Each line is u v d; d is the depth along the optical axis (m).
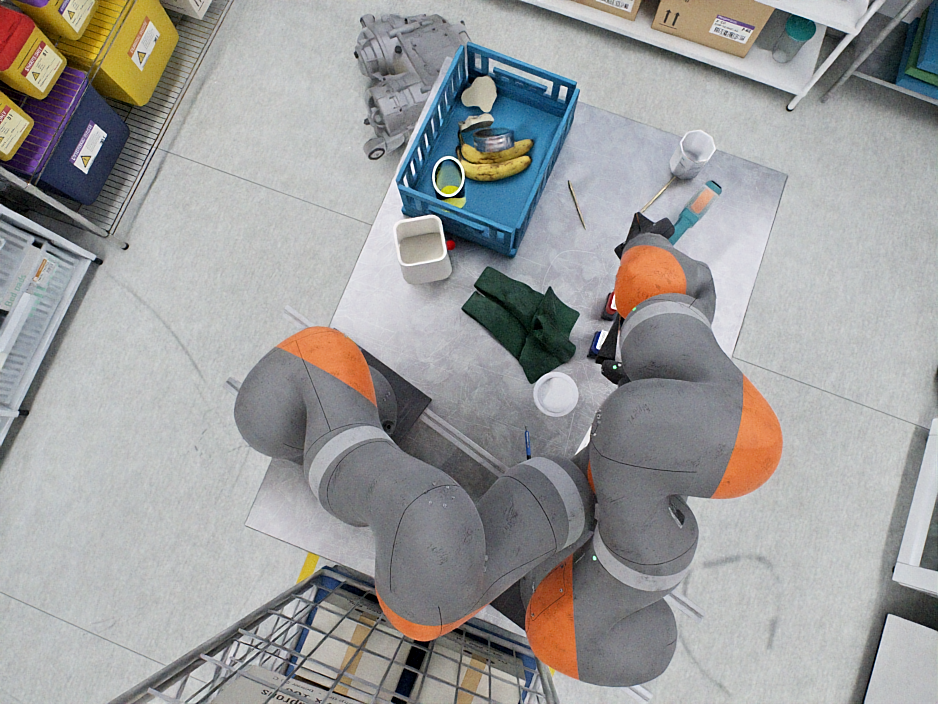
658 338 0.850
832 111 2.631
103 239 2.518
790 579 2.304
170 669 1.062
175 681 1.091
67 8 1.932
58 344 2.443
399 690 2.056
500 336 1.467
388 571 0.733
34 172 1.950
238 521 2.331
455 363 1.476
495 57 1.446
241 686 1.213
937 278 2.506
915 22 2.407
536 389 1.324
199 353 2.440
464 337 1.486
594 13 2.548
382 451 0.846
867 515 2.344
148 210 2.540
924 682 1.909
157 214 2.538
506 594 1.352
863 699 2.227
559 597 0.923
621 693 2.234
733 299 1.506
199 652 1.169
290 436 0.995
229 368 2.430
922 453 2.385
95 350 2.440
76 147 2.193
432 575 0.709
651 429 0.699
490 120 1.501
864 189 2.571
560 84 1.445
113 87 2.338
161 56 2.444
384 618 1.963
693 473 0.700
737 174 1.561
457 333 1.488
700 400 0.712
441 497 0.732
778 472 2.371
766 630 2.273
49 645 2.250
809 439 2.393
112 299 2.475
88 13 2.020
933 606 2.288
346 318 1.493
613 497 0.761
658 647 0.932
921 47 2.295
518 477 0.864
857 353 2.452
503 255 1.522
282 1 2.709
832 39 2.691
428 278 1.484
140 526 2.326
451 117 1.571
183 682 1.162
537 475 0.864
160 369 2.428
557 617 0.920
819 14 2.126
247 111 2.618
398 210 1.540
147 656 2.247
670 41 2.527
